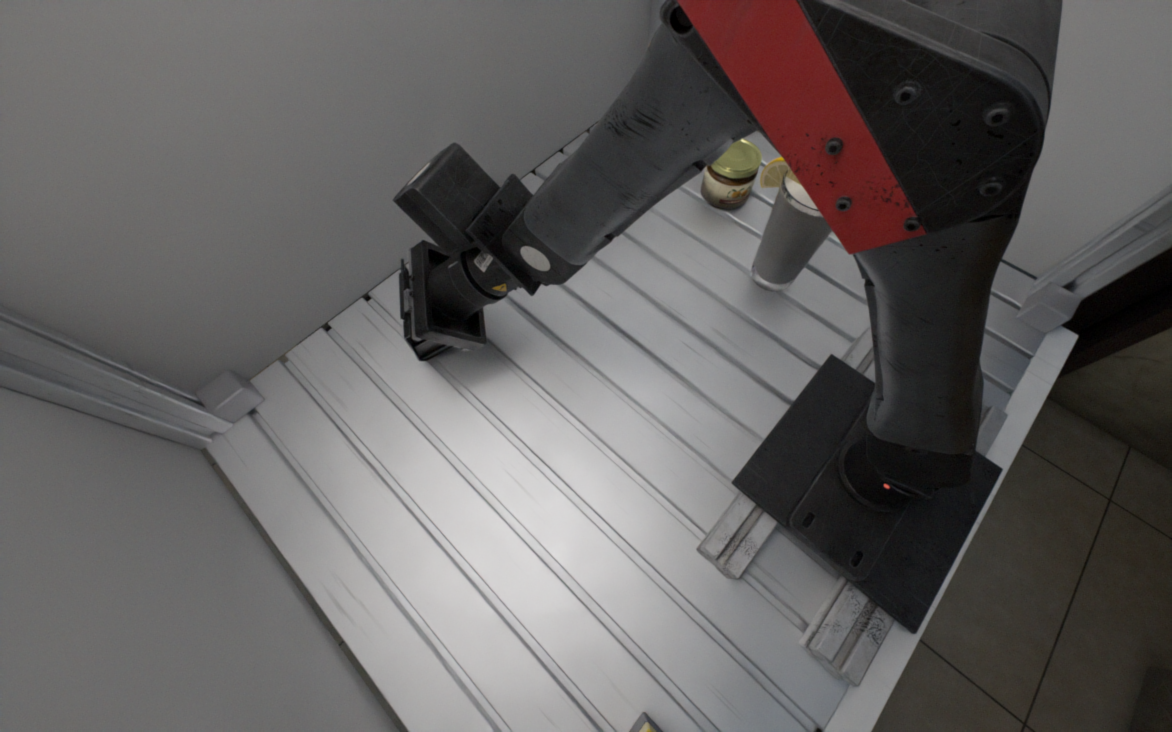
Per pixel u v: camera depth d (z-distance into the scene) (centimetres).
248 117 38.2
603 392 52.8
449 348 51.1
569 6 55.6
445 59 48.0
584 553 45.3
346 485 48.5
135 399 41.5
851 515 41.2
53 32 28.1
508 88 56.3
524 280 37.9
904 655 41.5
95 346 40.1
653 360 55.9
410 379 53.8
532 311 57.8
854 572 39.2
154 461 41.7
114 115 32.3
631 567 44.7
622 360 54.6
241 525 44.9
